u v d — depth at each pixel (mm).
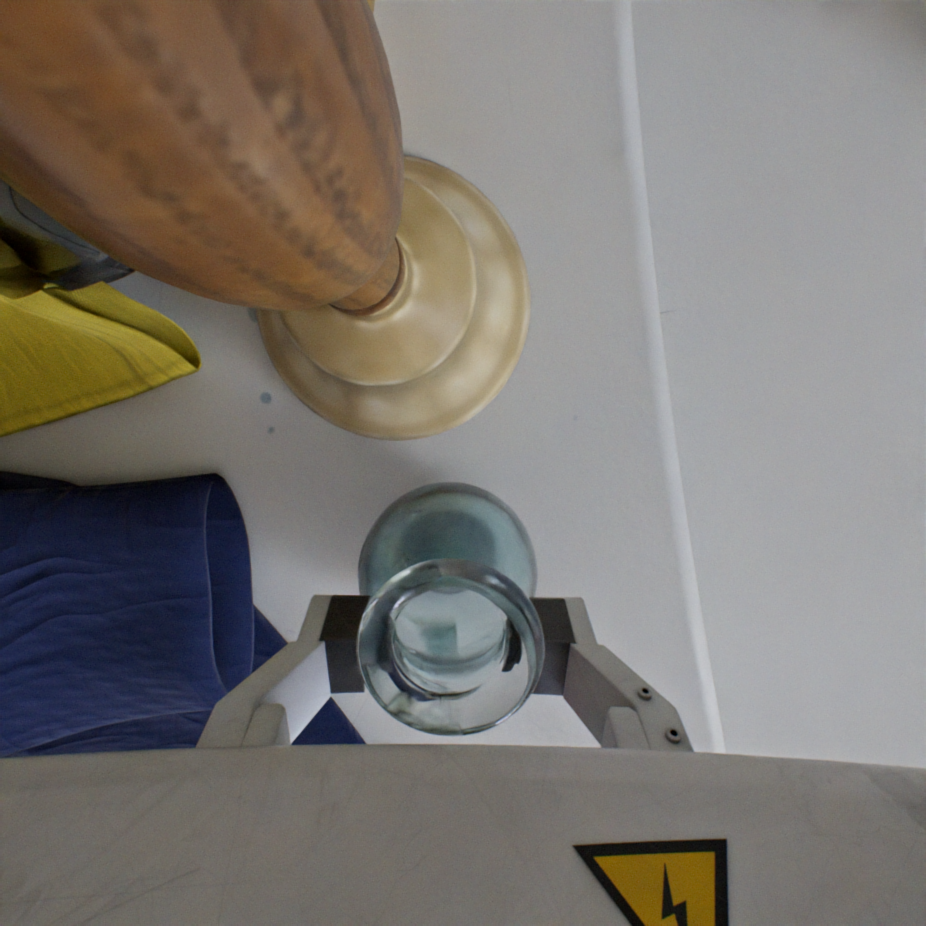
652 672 193
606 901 78
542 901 78
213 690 172
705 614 213
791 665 217
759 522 207
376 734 195
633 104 164
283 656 123
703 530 207
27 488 172
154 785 90
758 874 82
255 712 110
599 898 78
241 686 115
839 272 192
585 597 188
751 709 219
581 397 177
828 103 184
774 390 199
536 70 161
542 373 175
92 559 166
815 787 93
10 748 166
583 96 162
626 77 163
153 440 176
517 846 83
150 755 96
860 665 217
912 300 195
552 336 173
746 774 94
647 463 181
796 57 182
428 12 158
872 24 181
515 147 164
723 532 207
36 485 172
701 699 195
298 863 81
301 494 180
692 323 194
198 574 170
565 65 161
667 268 191
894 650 216
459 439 178
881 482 205
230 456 178
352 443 178
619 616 190
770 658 216
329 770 92
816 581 211
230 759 94
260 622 182
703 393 198
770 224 189
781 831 87
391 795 89
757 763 96
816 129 185
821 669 217
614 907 78
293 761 94
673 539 185
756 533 208
